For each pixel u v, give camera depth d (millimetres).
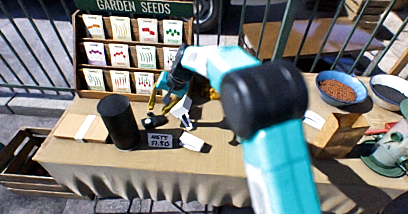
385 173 792
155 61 963
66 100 1852
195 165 797
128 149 823
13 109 1840
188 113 966
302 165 301
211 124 929
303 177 302
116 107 791
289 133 295
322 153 805
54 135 835
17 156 1428
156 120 906
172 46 945
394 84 1086
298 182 299
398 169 805
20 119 1861
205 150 841
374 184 771
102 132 849
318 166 812
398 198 1513
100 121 885
